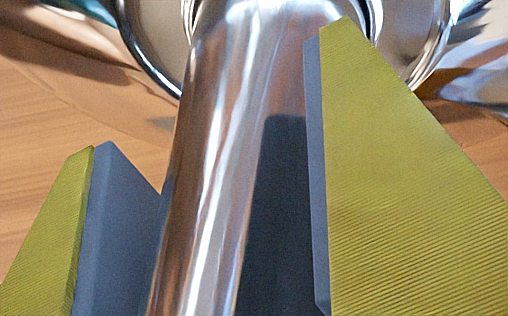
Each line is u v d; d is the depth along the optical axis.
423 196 0.092
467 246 0.086
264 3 0.129
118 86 0.168
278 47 0.124
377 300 0.088
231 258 0.103
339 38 0.113
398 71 0.149
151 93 0.160
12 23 0.180
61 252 0.114
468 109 0.175
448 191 0.091
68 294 0.110
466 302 0.083
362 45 0.111
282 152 0.114
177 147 0.118
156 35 0.148
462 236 0.087
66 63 0.177
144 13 0.146
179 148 0.118
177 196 0.111
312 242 0.098
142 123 0.188
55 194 0.122
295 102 0.119
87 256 0.113
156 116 0.174
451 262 0.086
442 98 0.162
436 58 0.149
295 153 0.115
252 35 0.125
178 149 0.118
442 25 0.145
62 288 0.110
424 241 0.089
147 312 0.103
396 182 0.095
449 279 0.085
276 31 0.125
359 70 0.108
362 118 0.103
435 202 0.091
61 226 0.117
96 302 0.109
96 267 0.111
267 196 0.110
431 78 0.152
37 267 0.114
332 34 0.114
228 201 0.108
